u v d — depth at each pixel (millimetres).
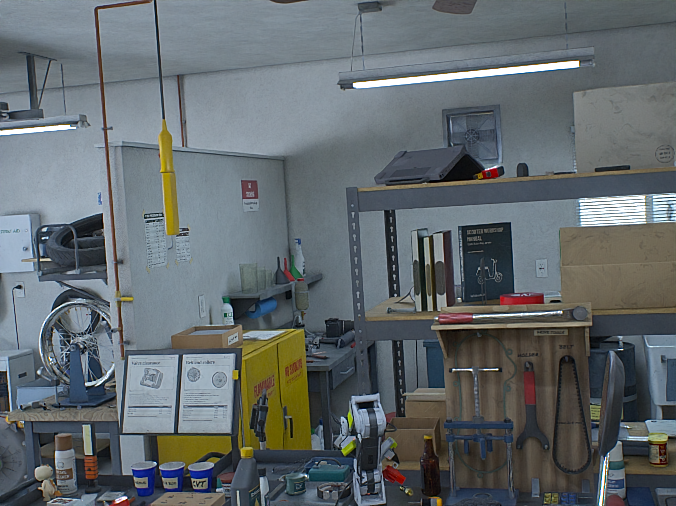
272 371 4429
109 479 3245
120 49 5347
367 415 2504
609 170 2868
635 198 5713
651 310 2815
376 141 6151
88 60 5655
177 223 2633
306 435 4903
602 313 2854
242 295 5140
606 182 2821
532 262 5939
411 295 3379
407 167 3122
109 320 4444
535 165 5891
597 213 5777
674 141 2911
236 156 5476
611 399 898
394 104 6102
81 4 4163
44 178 6826
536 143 5880
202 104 6458
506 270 3356
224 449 4144
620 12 5182
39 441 6867
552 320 2663
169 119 6532
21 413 4390
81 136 6722
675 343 5625
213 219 5094
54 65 5763
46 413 4355
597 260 2885
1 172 6918
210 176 5081
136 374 3116
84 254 4640
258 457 3604
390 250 3632
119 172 4129
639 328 2826
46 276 4494
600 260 2883
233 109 6400
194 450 4183
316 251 6315
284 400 4581
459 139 5948
